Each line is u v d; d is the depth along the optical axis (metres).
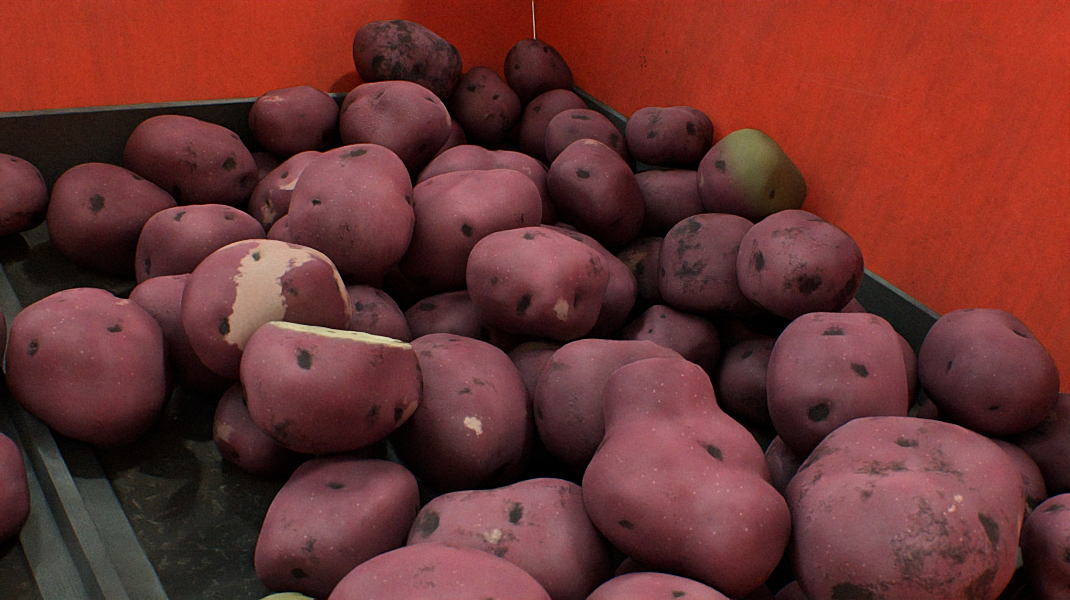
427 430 0.451
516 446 0.463
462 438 0.446
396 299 0.606
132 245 0.583
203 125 0.625
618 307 0.598
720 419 0.410
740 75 0.701
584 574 0.386
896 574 0.352
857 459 0.397
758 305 0.561
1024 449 0.515
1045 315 0.560
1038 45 0.536
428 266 0.556
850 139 0.641
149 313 0.492
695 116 0.707
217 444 0.475
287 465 0.474
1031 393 0.486
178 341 0.493
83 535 0.406
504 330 0.531
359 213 0.515
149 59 0.665
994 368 0.489
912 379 0.532
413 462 0.462
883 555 0.356
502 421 0.459
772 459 0.497
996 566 0.359
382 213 0.520
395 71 0.710
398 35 0.711
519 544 0.382
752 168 0.621
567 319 0.514
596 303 0.532
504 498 0.402
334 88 0.755
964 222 0.589
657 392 0.404
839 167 0.651
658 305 0.628
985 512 0.366
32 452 0.447
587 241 0.612
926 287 0.616
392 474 0.419
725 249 0.602
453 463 0.447
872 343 0.470
